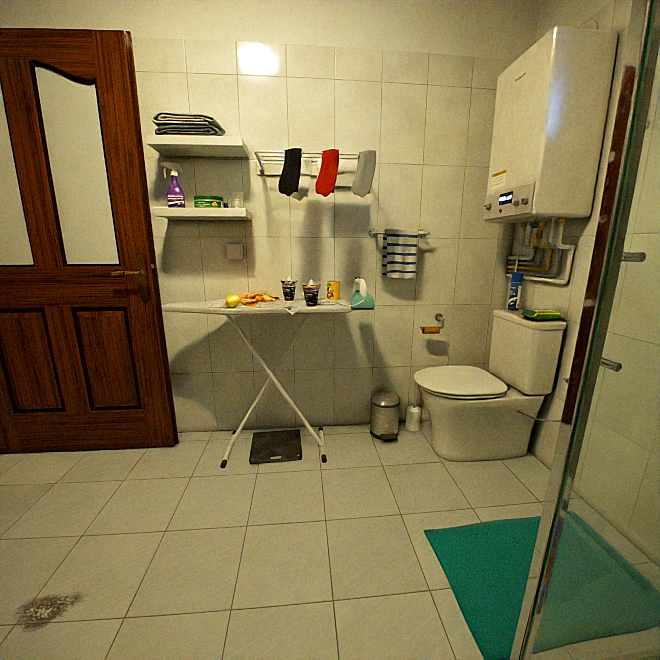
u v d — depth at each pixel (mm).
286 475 1646
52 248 1557
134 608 1012
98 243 1589
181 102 1605
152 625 966
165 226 1737
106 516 1373
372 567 1160
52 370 1704
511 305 1799
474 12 1632
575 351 570
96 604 1021
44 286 1594
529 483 1582
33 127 1428
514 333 1677
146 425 1821
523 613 712
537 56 1308
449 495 1509
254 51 1583
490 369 1907
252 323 1909
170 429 1841
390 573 1138
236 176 1712
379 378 2073
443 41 1651
